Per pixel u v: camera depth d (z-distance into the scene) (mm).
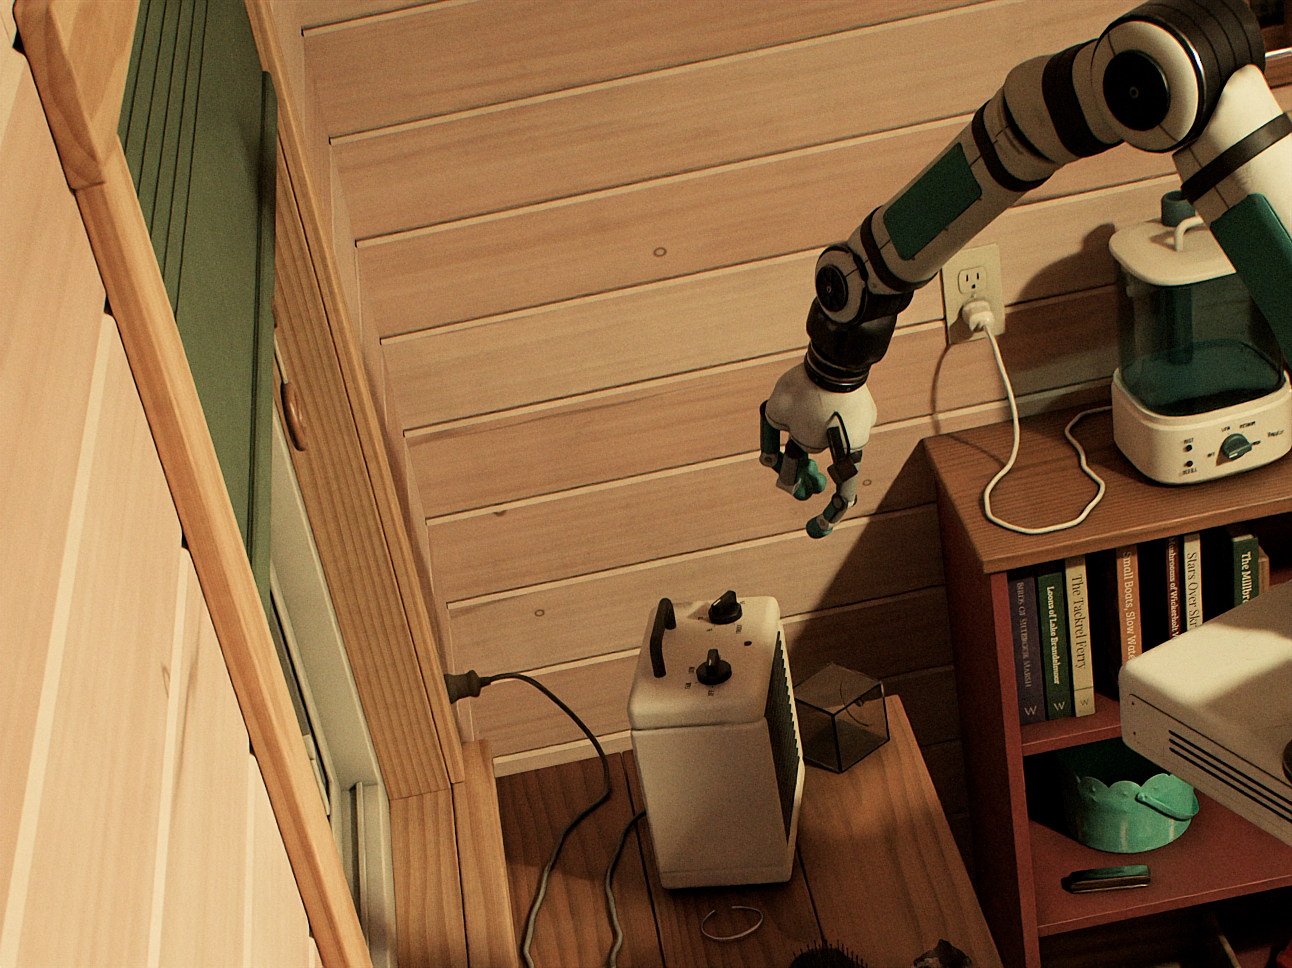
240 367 1481
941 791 3322
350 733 2408
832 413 2184
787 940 2395
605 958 2421
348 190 2728
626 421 2937
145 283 1099
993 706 2928
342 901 1337
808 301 2872
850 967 2297
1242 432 2741
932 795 2547
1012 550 2738
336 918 1306
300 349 2191
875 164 2781
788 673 2511
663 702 2337
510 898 2528
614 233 2794
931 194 1969
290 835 1269
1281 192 1734
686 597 3093
